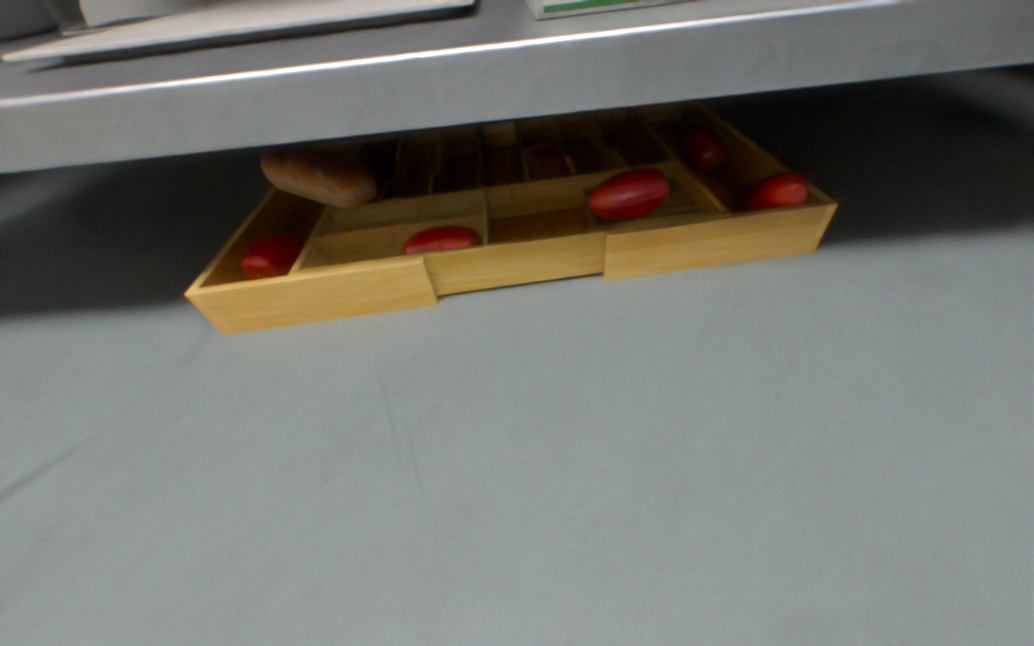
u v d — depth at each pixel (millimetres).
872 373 267
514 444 253
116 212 570
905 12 179
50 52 246
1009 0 177
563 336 317
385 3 275
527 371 295
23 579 222
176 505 245
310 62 189
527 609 191
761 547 201
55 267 472
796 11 178
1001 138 485
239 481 253
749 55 189
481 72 191
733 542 203
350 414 282
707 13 185
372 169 552
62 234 534
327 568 212
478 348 316
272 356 331
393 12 243
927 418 241
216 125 204
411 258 329
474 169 531
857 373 268
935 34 185
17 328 392
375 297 344
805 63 192
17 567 227
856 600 182
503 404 276
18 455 283
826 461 228
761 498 217
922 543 195
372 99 198
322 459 258
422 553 213
